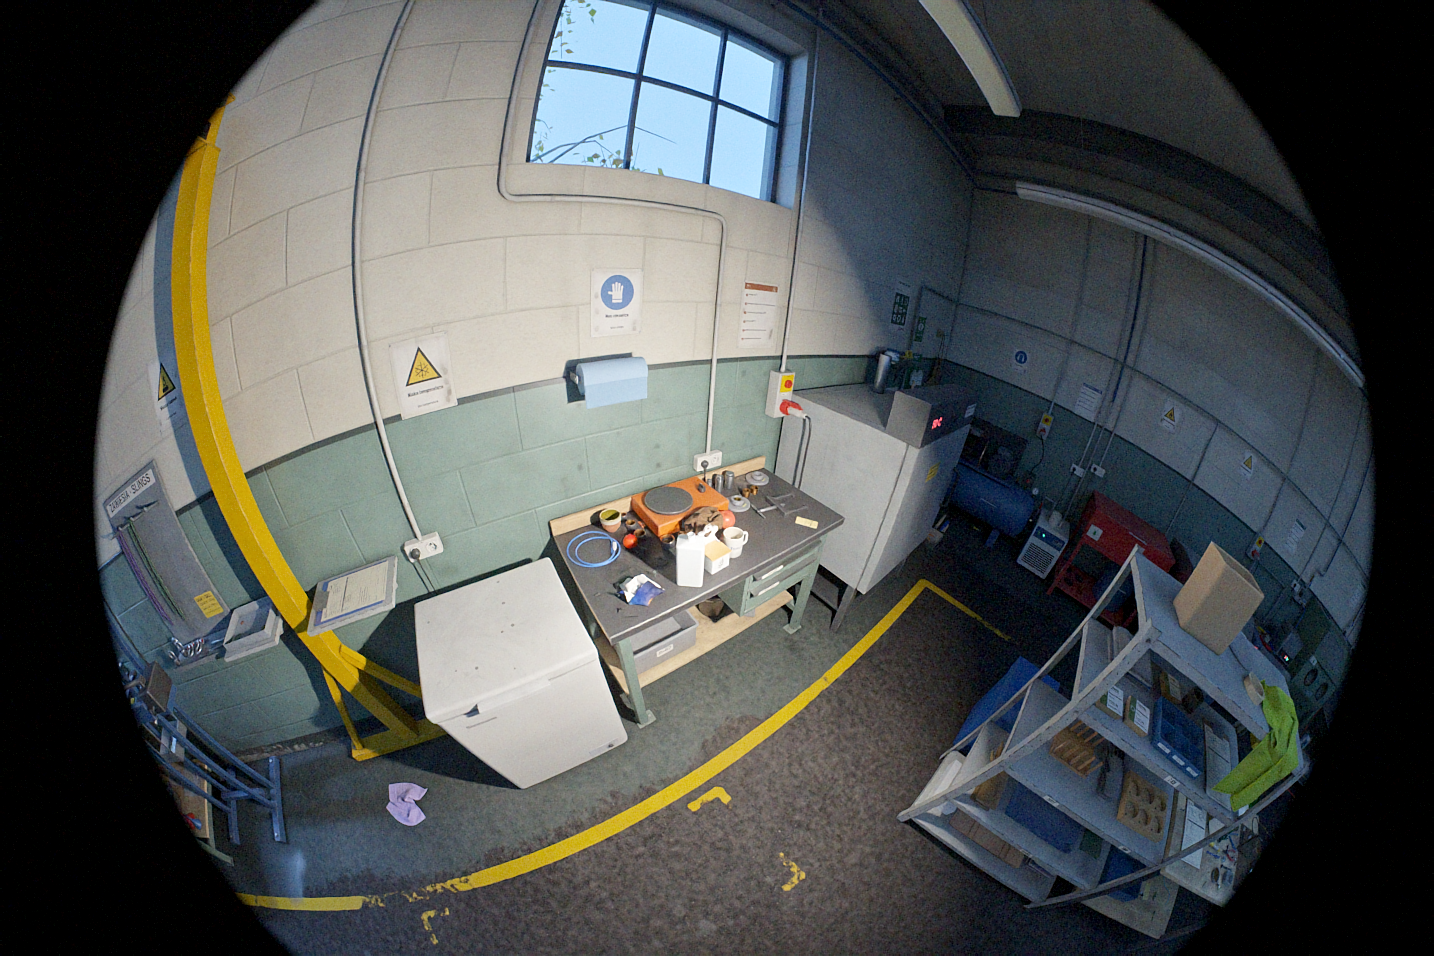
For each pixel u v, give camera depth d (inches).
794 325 69.04
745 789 50.44
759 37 31.67
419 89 12.03
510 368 40.01
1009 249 91.81
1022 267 90.90
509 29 12.61
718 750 56.92
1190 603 14.17
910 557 111.21
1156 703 16.79
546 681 34.45
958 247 100.65
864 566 71.41
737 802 48.16
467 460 41.02
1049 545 97.58
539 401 44.82
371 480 31.80
